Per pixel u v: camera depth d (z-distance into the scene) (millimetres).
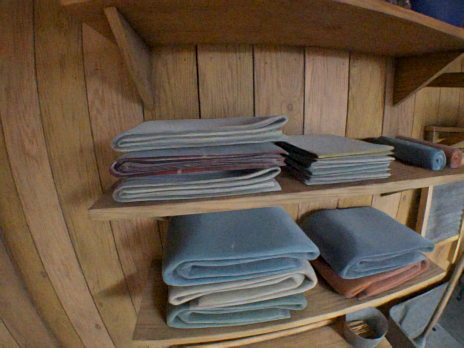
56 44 445
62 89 479
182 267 381
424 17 278
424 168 428
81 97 492
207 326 423
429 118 637
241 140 328
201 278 382
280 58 528
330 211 618
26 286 620
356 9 278
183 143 316
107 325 707
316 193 342
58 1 413
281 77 543
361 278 463
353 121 603
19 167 513
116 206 310
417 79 496
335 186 354
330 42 472
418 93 605
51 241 586
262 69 531
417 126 638
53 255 600
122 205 313
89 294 656
